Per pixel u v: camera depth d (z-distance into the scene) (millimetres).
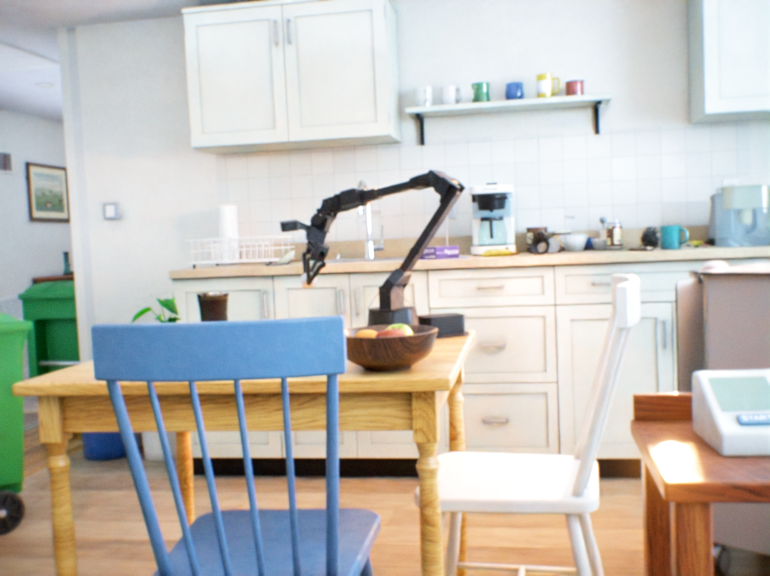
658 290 3230
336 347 1271
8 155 6578
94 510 3262
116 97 4189
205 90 3769
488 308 3341
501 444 3378
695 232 3733
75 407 1739
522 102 3657
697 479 843
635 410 1107
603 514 2960
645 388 3264
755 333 2293
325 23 3653
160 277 4219
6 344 3015
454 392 2237
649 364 3255
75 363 4828
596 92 3793
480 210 3670
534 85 3838
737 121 3696
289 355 1259
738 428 918
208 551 1550
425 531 1620
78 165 4250
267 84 3718
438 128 3927
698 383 999
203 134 3779
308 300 3470
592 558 2080
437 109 3722
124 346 1290
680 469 880
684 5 3703
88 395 1732
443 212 2046
